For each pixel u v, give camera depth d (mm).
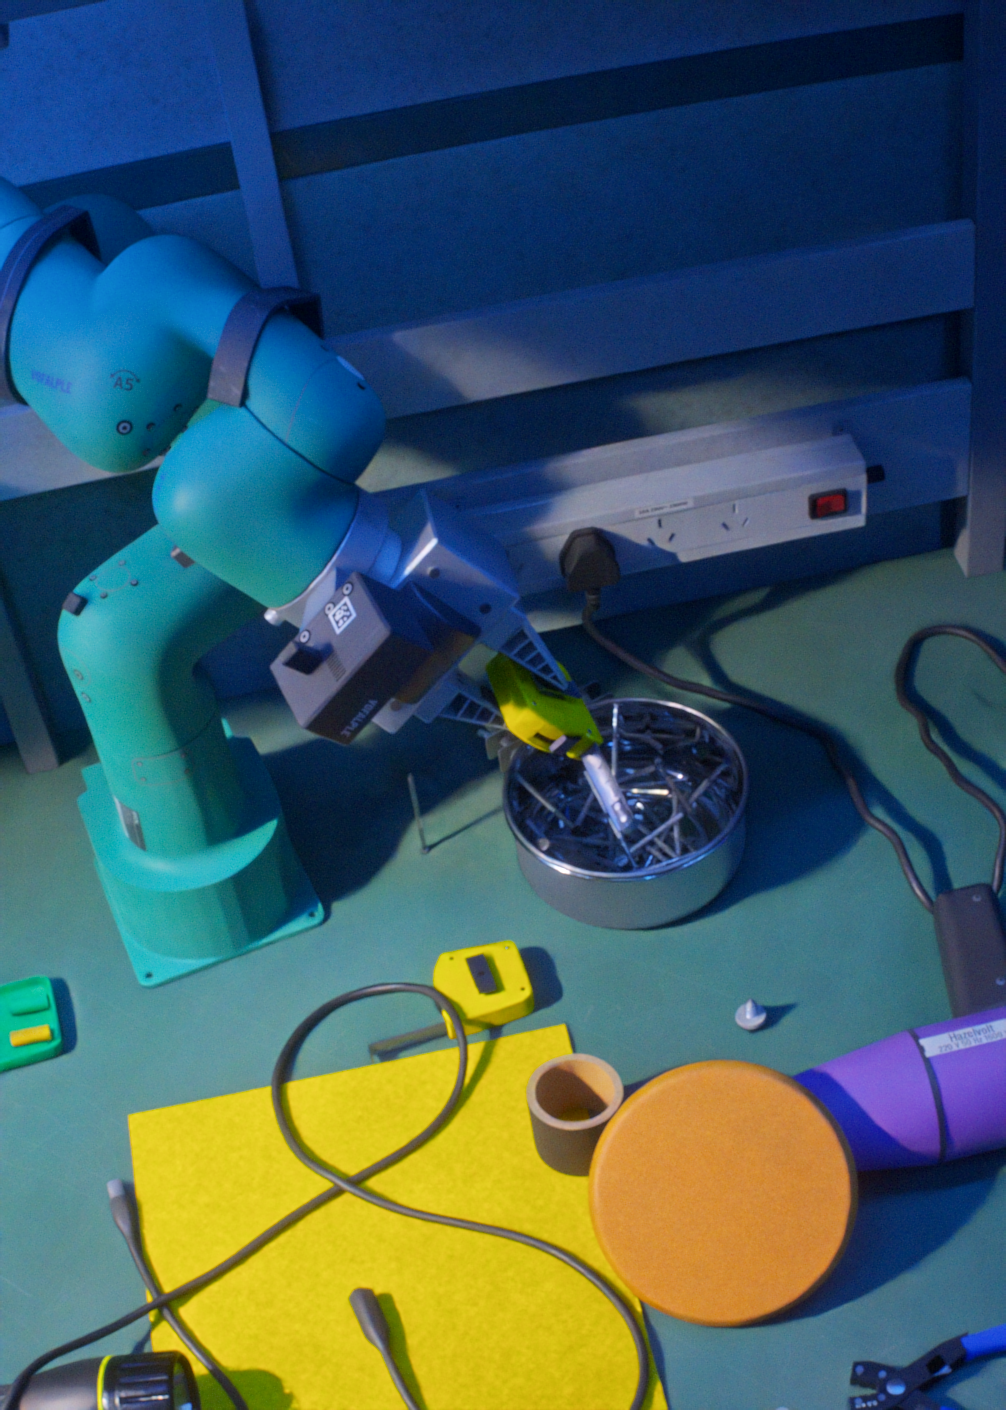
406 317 1462
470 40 1331
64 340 1108
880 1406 1155
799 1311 1220
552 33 1338
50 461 1413
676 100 1386
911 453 1543
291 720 1605
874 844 1462
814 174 1443
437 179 1395
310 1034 1399
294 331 1091
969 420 1532
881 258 1425
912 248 1424
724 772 1480
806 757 1525
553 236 1440
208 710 1357
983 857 1443
